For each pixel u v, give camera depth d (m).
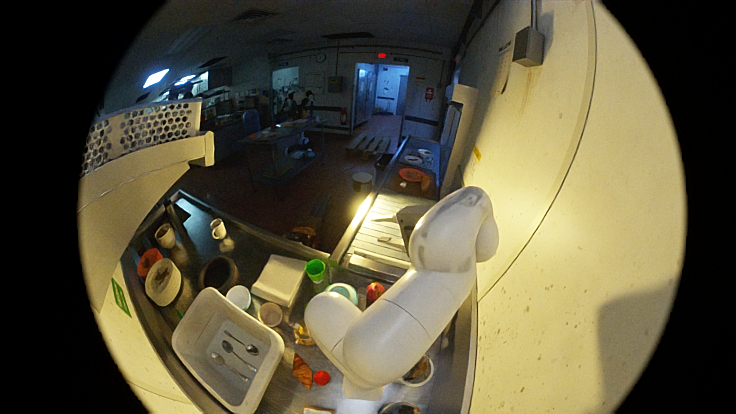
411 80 3.730
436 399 0.399
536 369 0.165
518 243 0.378
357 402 0.420
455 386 0.349
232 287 0.661
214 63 2.767
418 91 3.851
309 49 3.504
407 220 0.361
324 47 3.437
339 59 3.723
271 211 2.414
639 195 0.069
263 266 0.791
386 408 0.332
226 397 0.231
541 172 0.327
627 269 0.077
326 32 2.610
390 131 6.086
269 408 0.328
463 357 0.397
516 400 0.158
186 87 2.066
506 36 0.469
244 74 4.254
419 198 1.345
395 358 0.133
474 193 0.252
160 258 0.573
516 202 0.434
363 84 5.196
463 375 0.346
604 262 0.122
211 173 3.127
